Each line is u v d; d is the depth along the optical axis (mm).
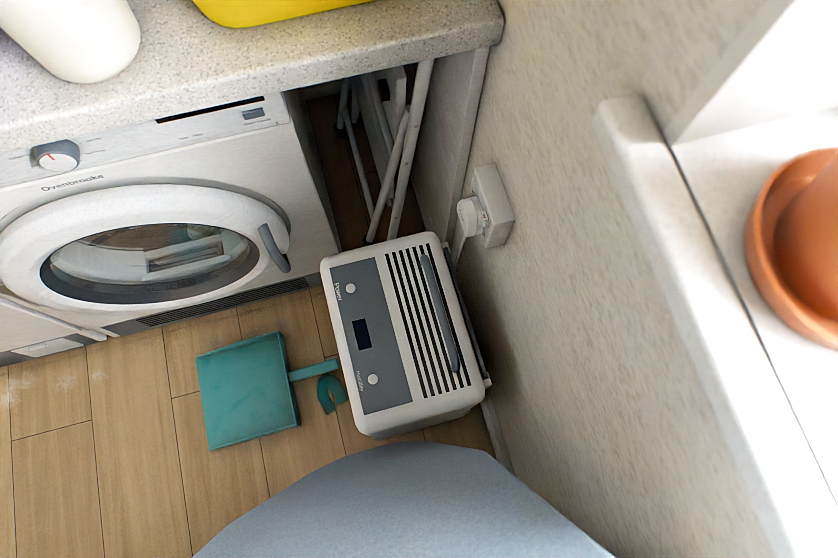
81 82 509
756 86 288
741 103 303
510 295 817
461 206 737
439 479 661
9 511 1215
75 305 962
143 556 1192
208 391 1303
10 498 1224
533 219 624
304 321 1364
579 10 401
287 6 518
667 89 323
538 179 575
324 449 1270
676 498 446
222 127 678
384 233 1442
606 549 667
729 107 303
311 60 531
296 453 1266
